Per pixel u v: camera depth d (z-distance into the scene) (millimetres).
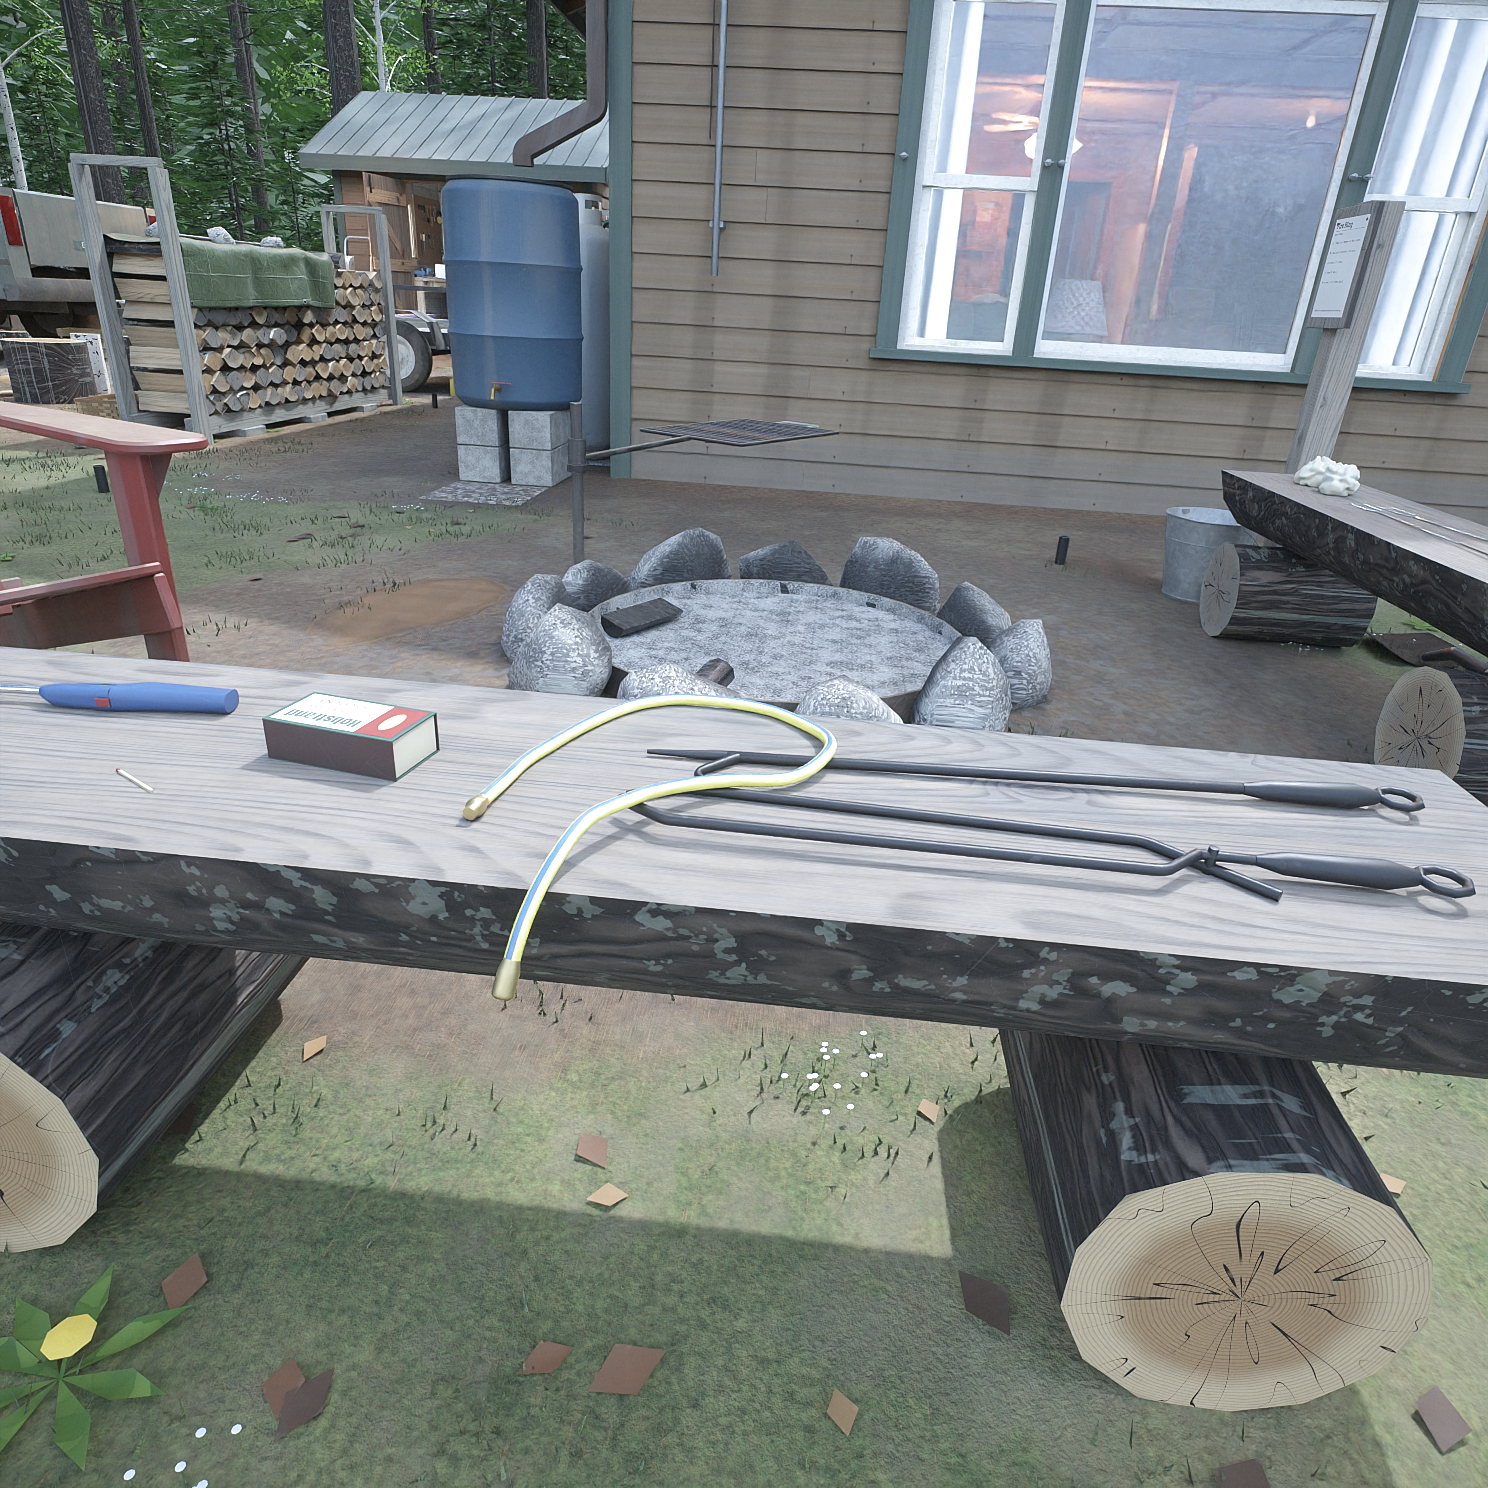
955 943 633
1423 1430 771
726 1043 1132
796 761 830
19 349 5867
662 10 3890
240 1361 771
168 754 795
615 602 2537
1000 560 3479
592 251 4594
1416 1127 1068
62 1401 731
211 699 861
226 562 2911
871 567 2715
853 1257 885
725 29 3809
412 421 6175
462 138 11720
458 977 1215
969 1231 916
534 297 4029
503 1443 726
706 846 706
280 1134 978
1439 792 858
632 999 1194
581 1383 769
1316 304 2895
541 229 3945
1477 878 723
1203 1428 763
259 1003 1014
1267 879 705
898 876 682
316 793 748
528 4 17634
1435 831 789
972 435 4434
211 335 4867
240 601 2571
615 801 696
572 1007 1175
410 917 679
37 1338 773
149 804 719
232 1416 734
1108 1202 708
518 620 2247
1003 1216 934
